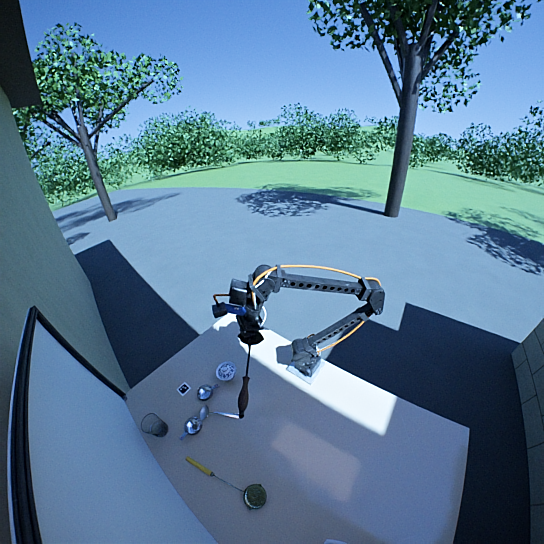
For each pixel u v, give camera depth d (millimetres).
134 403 709
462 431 557
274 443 619
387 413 681
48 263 1145
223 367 823
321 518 407
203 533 344
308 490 481
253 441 625
